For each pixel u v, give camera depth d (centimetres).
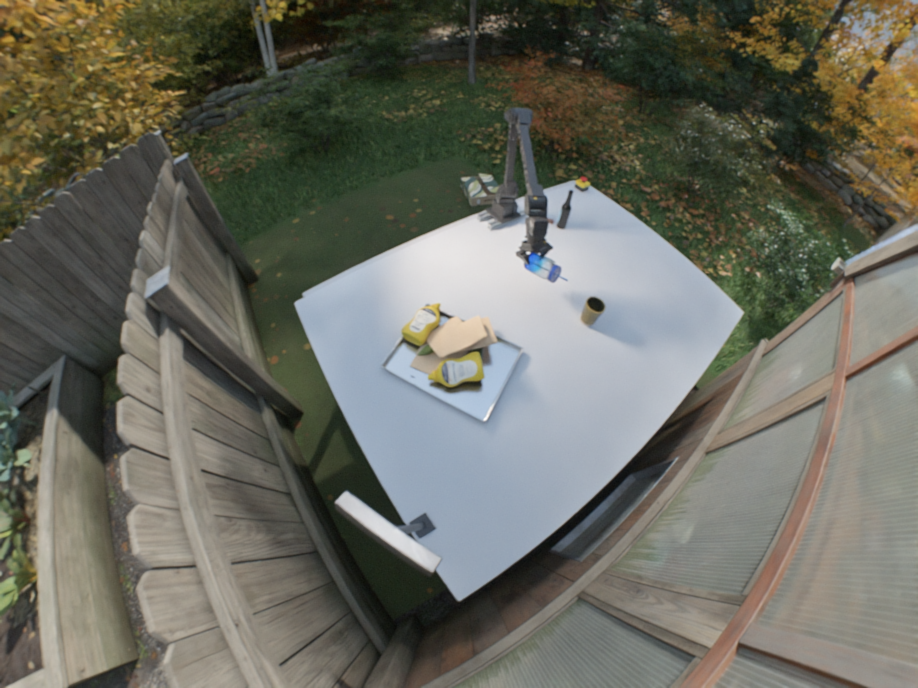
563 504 86.5
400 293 129.0
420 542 81.0
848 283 68.2
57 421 120.0
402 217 286.8
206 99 447.2
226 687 30.7
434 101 481.4
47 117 104.3
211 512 60.8
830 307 75.6
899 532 14.9
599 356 114.0
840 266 76.1
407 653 86.2
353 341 116.6
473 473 92.2
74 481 115.5
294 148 395.9
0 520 71.3
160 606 31.7
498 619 87.8
